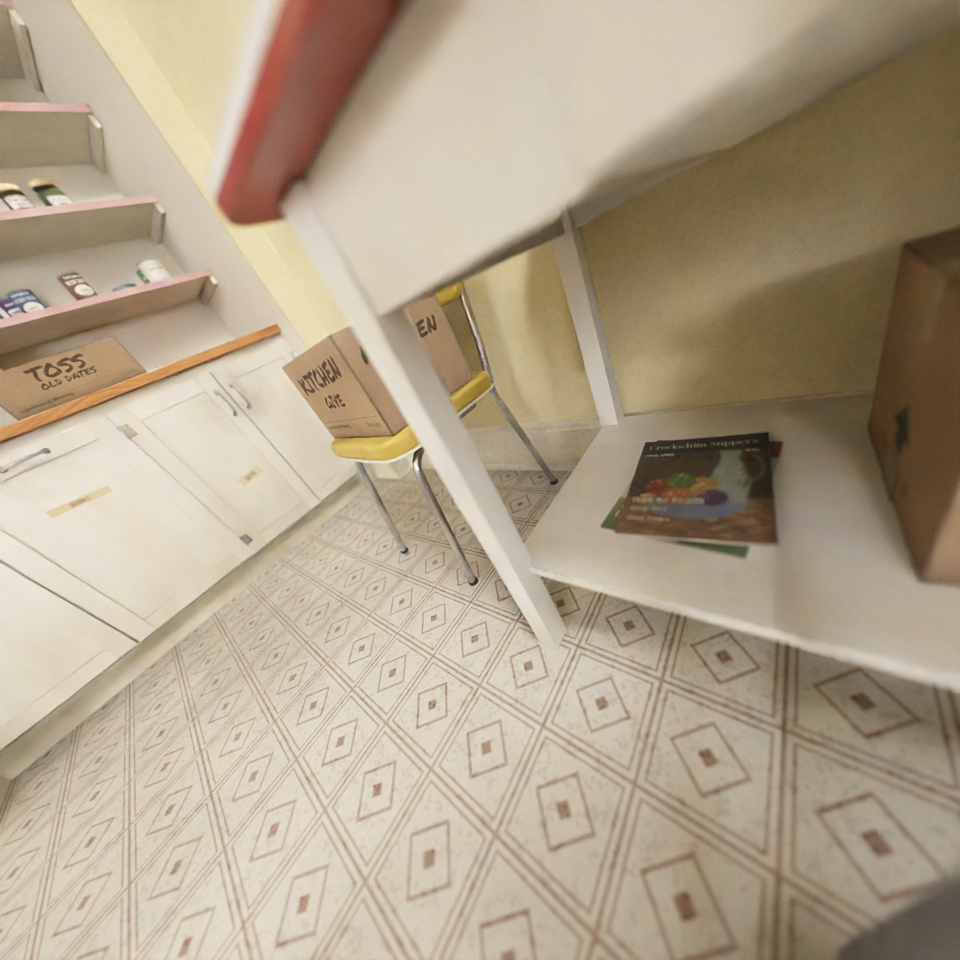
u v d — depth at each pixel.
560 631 0.663
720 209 0.580
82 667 1.076
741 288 0.631
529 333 0.934
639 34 0.132
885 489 0.426
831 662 0.478
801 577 0.383
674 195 0.601
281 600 1.237
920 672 0.288
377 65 0.204
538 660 0.655
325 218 0.303
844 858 0.349
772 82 0.134
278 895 0.520
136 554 1.161
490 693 0.641
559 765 0.509
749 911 0.347
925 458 0.323
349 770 0.632
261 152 0.235
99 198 1.402
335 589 1.150
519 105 0.180
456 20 0.172
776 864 0.363
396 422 0.707
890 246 0.507
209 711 0.916
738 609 0.382
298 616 1.110
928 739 0.389
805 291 0.587
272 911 0.507
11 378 0.963
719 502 0.504
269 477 1.449
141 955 0.529
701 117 0.149
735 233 0.589
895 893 0.323
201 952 0.502
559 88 0.154
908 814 0.355
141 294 1.319
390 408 0.695
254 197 0.283
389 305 0.327
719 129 0.192
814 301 0.589
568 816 0.460
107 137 1.243
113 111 1.128
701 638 0.570
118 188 1.437
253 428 1.392
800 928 0.329
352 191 0.269
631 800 0.447
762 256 0.589
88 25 0.949
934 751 0.381
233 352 1.347
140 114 1.064
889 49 0.224
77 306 1.181
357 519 1.549
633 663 0.582
